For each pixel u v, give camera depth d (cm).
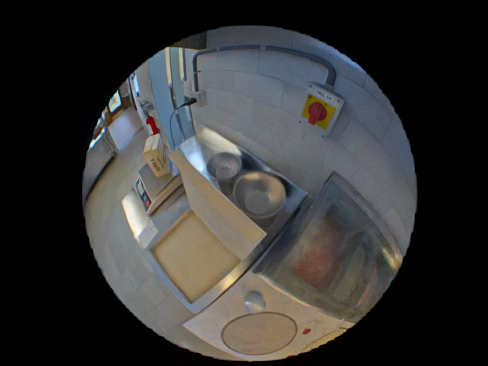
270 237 53.2
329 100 19.7
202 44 22.6
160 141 47.0
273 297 41.0
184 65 39.1
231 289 42.2
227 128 61.5
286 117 37.6
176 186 59.1
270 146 51.9
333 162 36.4
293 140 42.4
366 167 27.5
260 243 51.9
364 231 31.8
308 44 12.1
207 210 37.3
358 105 18.0
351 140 26.8
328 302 21.9
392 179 20.4
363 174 29.6
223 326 32.4
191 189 37.9
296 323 33.1
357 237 30.9
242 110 47.1
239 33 16.1
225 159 67.0
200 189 25.1
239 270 46.3
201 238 50.9
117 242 109.0
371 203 31.8
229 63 30.8
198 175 26.9
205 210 38.9
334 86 19.2
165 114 130.4
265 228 54.9
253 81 33.5
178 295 37.5
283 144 46.7
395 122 10.8
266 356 20.8
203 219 47.9
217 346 24.3
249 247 31.0
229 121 56.8
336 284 24.4
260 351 23.5
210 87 46.2
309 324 31.9
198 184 25.6
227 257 48.2
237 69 32.0
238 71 32.7
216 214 33.5
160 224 51.7
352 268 29.8
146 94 90.7
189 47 20.6
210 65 34.8
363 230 31.9
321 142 35.1
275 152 52.4
